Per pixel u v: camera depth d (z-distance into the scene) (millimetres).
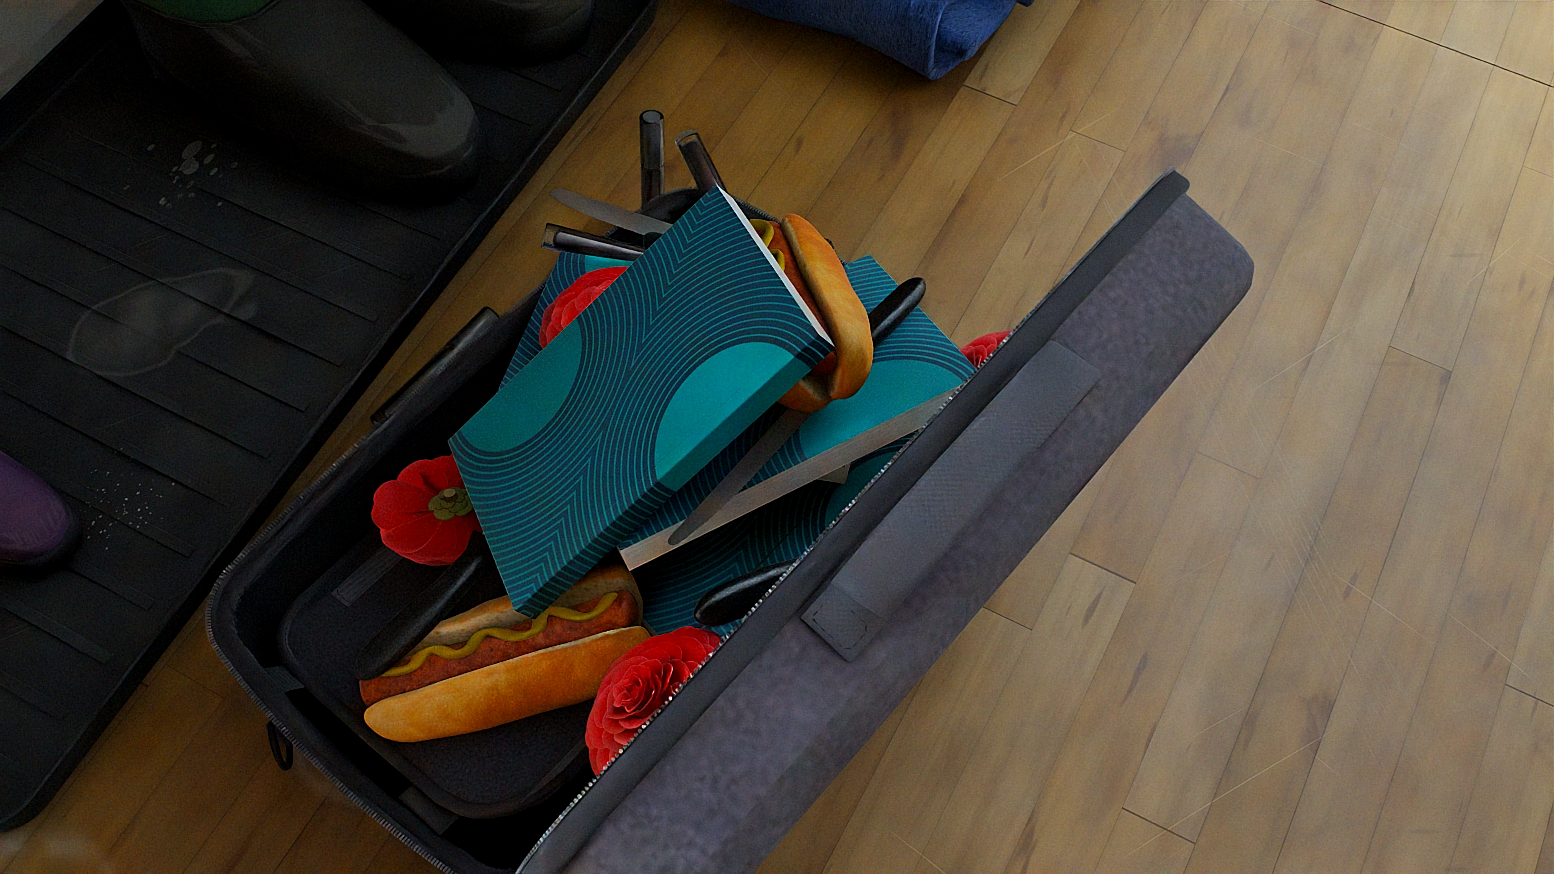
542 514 758
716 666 527
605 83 1136
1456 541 947
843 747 533
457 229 1065
